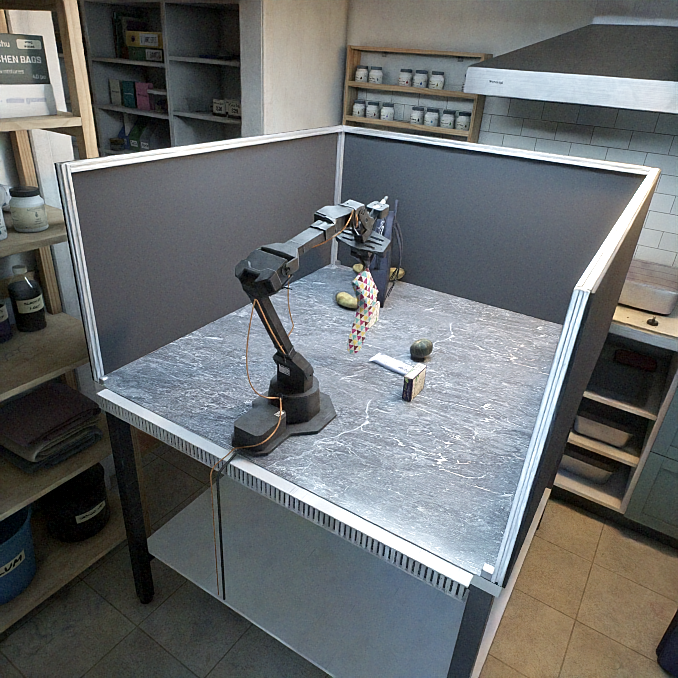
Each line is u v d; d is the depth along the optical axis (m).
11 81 1.279
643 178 1.637
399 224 2.126
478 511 1.113
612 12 1.883
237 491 2.034
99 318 1.407
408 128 2.634
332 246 2.310
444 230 2.036
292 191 1.960
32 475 1.650
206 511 1.939
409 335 1.794
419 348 1.619
